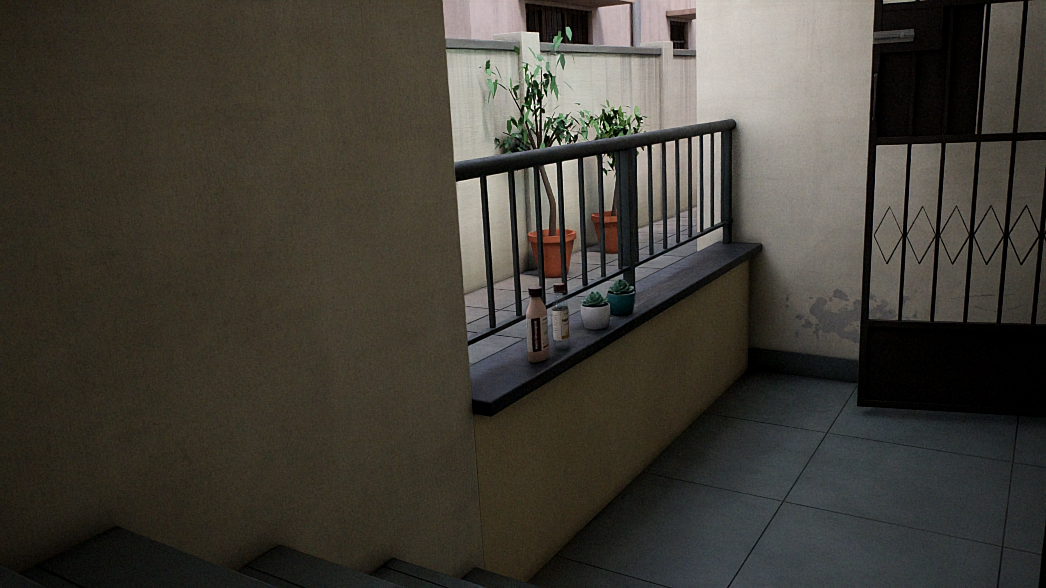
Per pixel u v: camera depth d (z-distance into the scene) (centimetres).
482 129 527.8
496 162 193.9
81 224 105.1
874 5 270.5
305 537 142.8
